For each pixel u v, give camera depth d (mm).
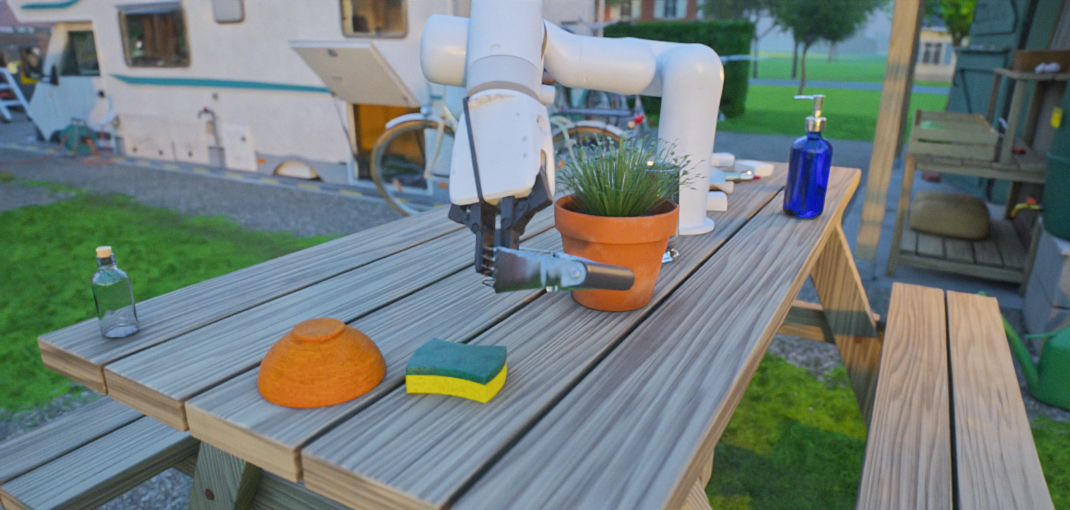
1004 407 1194
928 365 1357
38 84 7539
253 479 1055
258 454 572
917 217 3505
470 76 661
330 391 603
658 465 522
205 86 5865
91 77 6958
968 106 5199
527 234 1166
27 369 2267
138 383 646
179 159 6342
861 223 3142
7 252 3562
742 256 1045
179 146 6285
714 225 1231
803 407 2078
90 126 7220
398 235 1153
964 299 1716
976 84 5098
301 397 599
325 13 4959
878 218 3100
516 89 654
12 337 2516
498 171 628
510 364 685
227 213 4398
